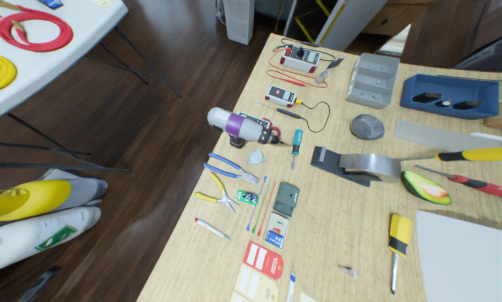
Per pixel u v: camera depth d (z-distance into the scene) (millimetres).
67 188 932
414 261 366
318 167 418
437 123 476
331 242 372
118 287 983
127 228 1077
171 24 1750
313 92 516
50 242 879
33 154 1250
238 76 1523
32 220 851
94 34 684
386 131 468
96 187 1073
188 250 364
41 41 644
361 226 384
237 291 341
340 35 991
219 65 1569
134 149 1263
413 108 487
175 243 369
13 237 791
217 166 430
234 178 419
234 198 402
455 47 1595
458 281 324
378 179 334
